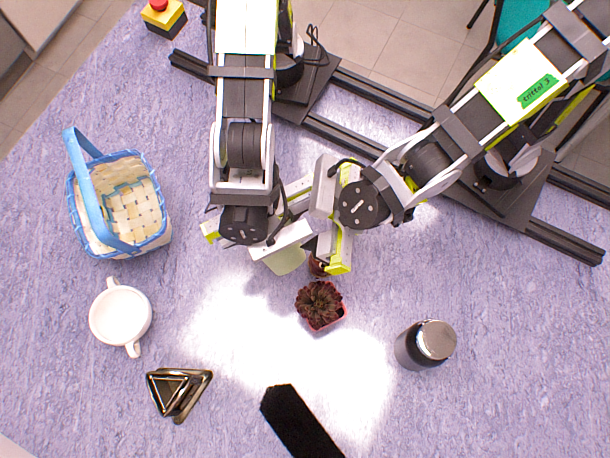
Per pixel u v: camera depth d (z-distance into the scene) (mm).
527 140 752
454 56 2142
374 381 869
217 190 602
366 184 607
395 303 914
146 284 929
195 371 869
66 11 2085
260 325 902
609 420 845
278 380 870
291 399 820
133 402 860
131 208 975
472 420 847
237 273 935
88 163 878
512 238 954
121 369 878
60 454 833
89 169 894
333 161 688
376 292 921
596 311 907
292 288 925
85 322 906
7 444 815
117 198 981
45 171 1008
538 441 835
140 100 1063
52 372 877
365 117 1045
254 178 631
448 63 2130
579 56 534
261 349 888
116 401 861
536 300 914
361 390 864
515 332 895
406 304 913
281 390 824
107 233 728
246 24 572
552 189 988
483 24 2198
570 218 967
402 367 876
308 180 742
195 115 1049
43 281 932
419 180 624
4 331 902
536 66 552
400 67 2125
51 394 865
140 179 972
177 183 997
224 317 908
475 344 889
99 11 2236
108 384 870
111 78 1082
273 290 924
